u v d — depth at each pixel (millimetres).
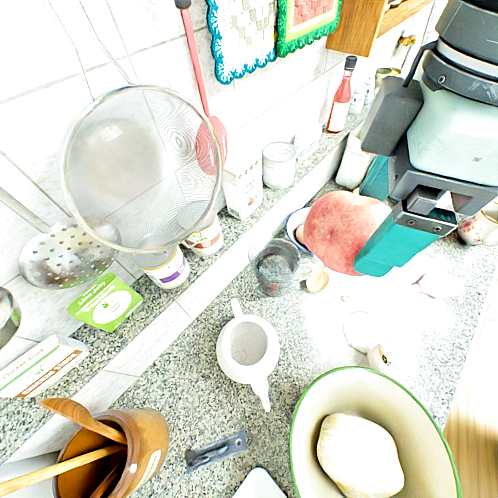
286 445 416
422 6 549
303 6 333
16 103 201
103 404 434
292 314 545
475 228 587
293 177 573
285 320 538
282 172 512
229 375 436
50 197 257
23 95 202
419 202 129
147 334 424
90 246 278
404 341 503
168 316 447
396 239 156
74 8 198
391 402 402
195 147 333
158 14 246
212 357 500
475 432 505
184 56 288
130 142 292
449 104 108
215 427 433
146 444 339
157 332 447
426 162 119
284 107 503
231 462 406
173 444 422
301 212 651
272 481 378
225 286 586
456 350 490
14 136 211
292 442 351
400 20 494
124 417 338
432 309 540
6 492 243
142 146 307
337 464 356
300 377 473
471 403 534
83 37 212
